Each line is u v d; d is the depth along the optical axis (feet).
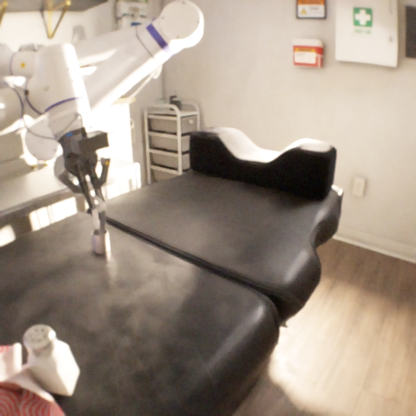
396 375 3.226
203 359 1.386
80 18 5.737
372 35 4.496
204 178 3.630
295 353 3.846
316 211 2.882
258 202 2.980
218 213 2.765
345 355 3.707
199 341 1.481
